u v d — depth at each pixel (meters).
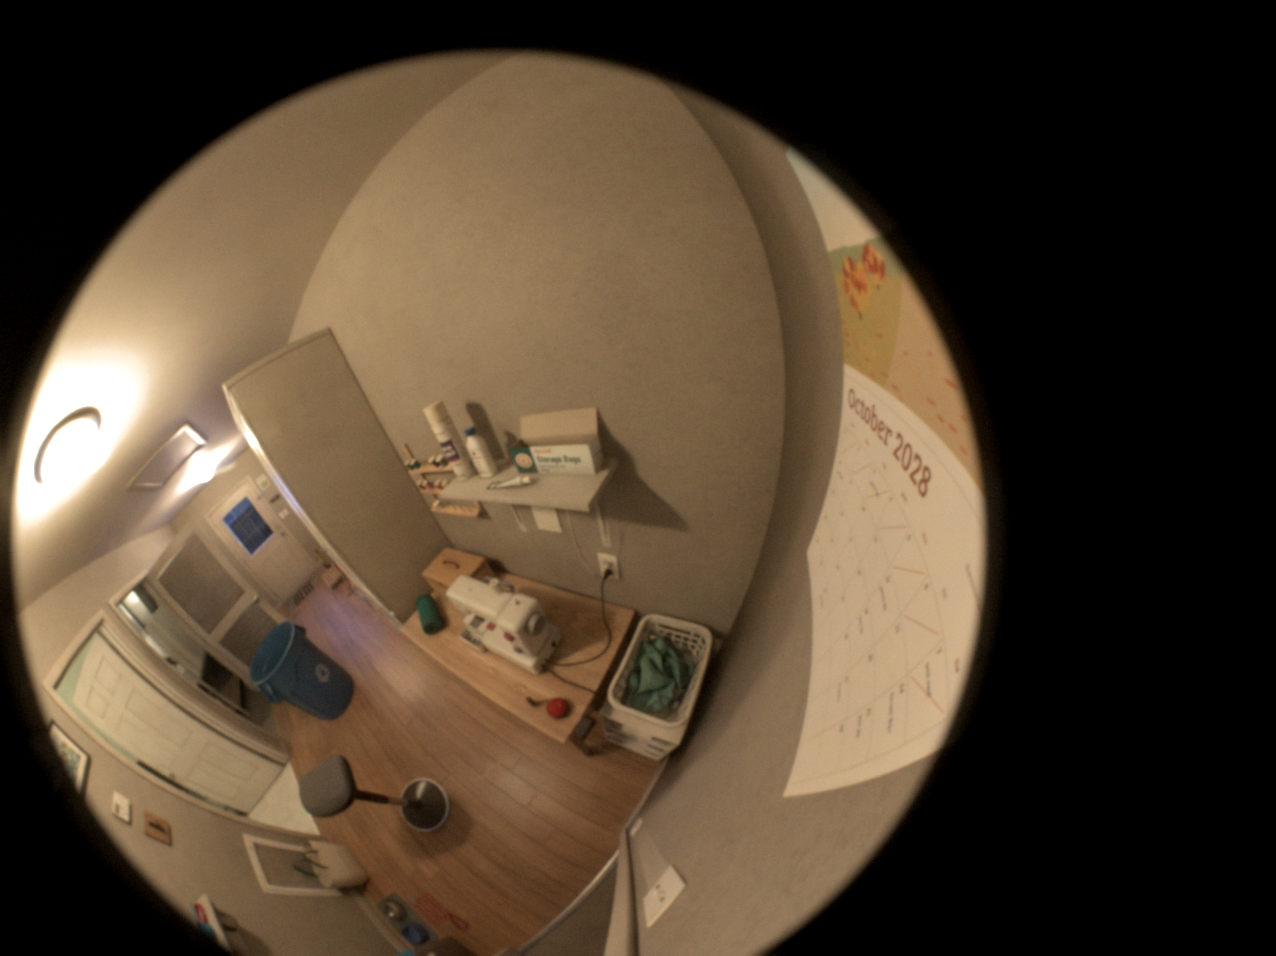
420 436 1.058
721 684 0.549
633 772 0.987
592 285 0.365
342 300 0.706
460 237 0.388
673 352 0.374
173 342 0.330
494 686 0.951
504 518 1.104
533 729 1.390
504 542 1.233
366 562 1.243
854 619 0.081
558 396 0.603
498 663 1.023
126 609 1.327
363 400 1.082
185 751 0.771
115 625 0.532
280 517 3.760
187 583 1.579
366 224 0.410
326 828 1.035
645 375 0.443
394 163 0.214
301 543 4.105
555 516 0.907
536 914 0.486
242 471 3.126
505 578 1.372
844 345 0.061
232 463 2.966
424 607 1.292
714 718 0.461
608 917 0.372
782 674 0.195
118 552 0.831
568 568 1.070
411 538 1.411
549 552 1.075
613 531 0.794
